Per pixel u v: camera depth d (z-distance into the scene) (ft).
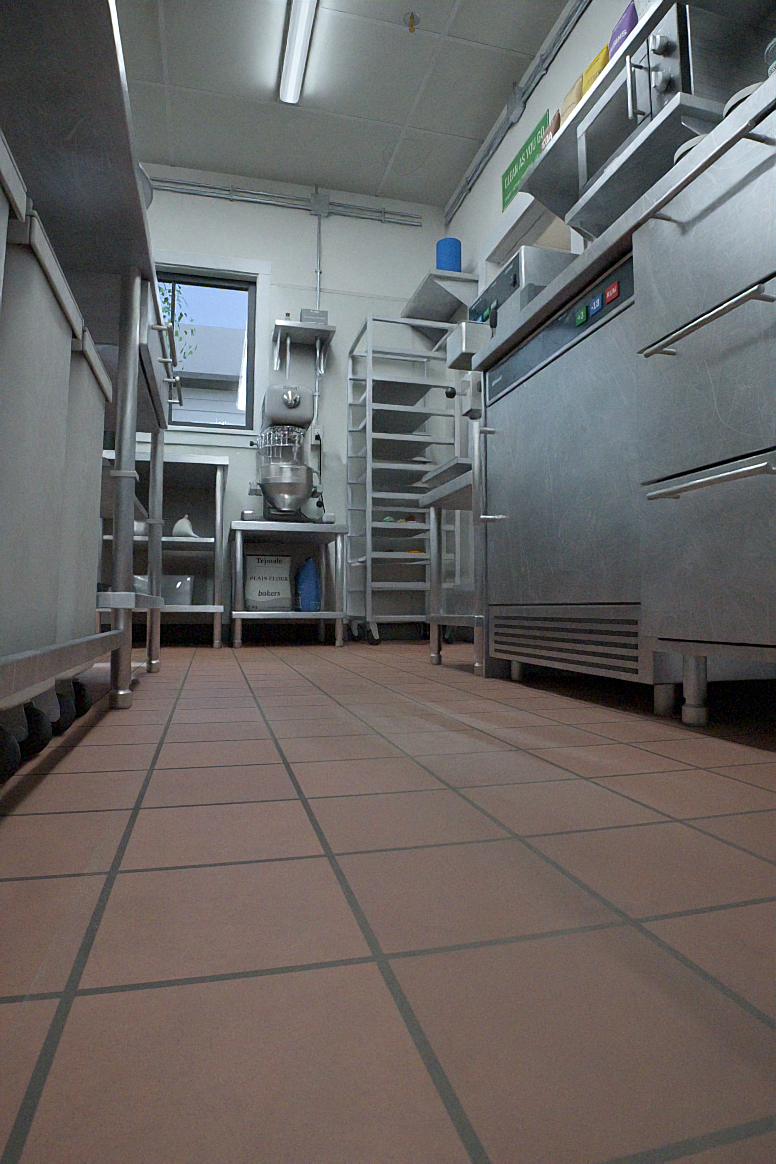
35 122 2.904
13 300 2.228
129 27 9.255
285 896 1.449
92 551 3.674
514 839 1.816
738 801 2.151
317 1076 0.876
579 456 4.528
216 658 8.235
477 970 1.148
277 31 9.387
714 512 3.162
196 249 12.481
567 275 4.469
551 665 4.901
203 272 12.589
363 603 13.031
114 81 2.679
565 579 4.692
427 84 10.422
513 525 5.520
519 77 10.248
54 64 2.577
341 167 12.515
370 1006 1.040
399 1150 0.749
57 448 2.774
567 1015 1.013
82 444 3.294
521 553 5.370
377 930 1.295
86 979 1.102
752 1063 0.888
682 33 4.921
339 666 7.203
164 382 5.919
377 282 13.369
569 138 7.179
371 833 1.866
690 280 3.325
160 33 9.365
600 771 2.575
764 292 2.861
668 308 3.494
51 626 2.771
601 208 6.116
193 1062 0.900
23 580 2.335
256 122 11.280
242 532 10.475
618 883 1.515
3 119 2.876
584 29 8.453
